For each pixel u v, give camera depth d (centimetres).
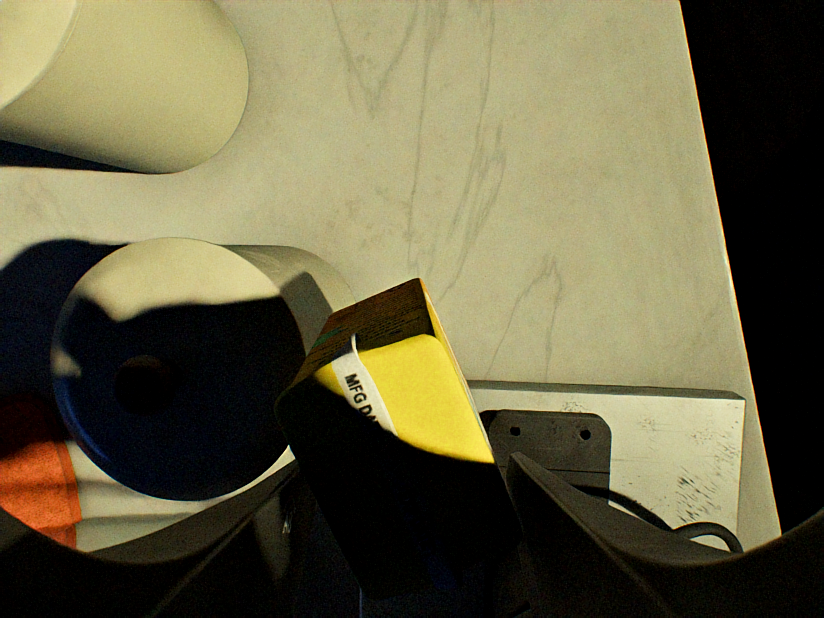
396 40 33.5
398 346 11.9
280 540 11.1
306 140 34.5
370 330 15.8
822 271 118.2
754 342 120.6
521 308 34.1
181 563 6.9
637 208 33.0
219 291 21.2
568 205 33.4
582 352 34.0
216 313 21.3
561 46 32.7
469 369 34.7
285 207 34.9
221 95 31.1
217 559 7.8
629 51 32.4
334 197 34.6
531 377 34.4
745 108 57.2
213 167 35.1
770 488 33.7
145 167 32.4
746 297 120.0
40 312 36.9
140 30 23.0
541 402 32.6
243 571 9.0
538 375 34.4
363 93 33.9
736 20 56.7
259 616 9.9
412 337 12.0
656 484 32.4
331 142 34.3
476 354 34.6
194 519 9.1
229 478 22.1
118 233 36.0
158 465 22.0
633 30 32.3
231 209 35.2
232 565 8.4
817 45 56.2
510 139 33.4
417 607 34.3
